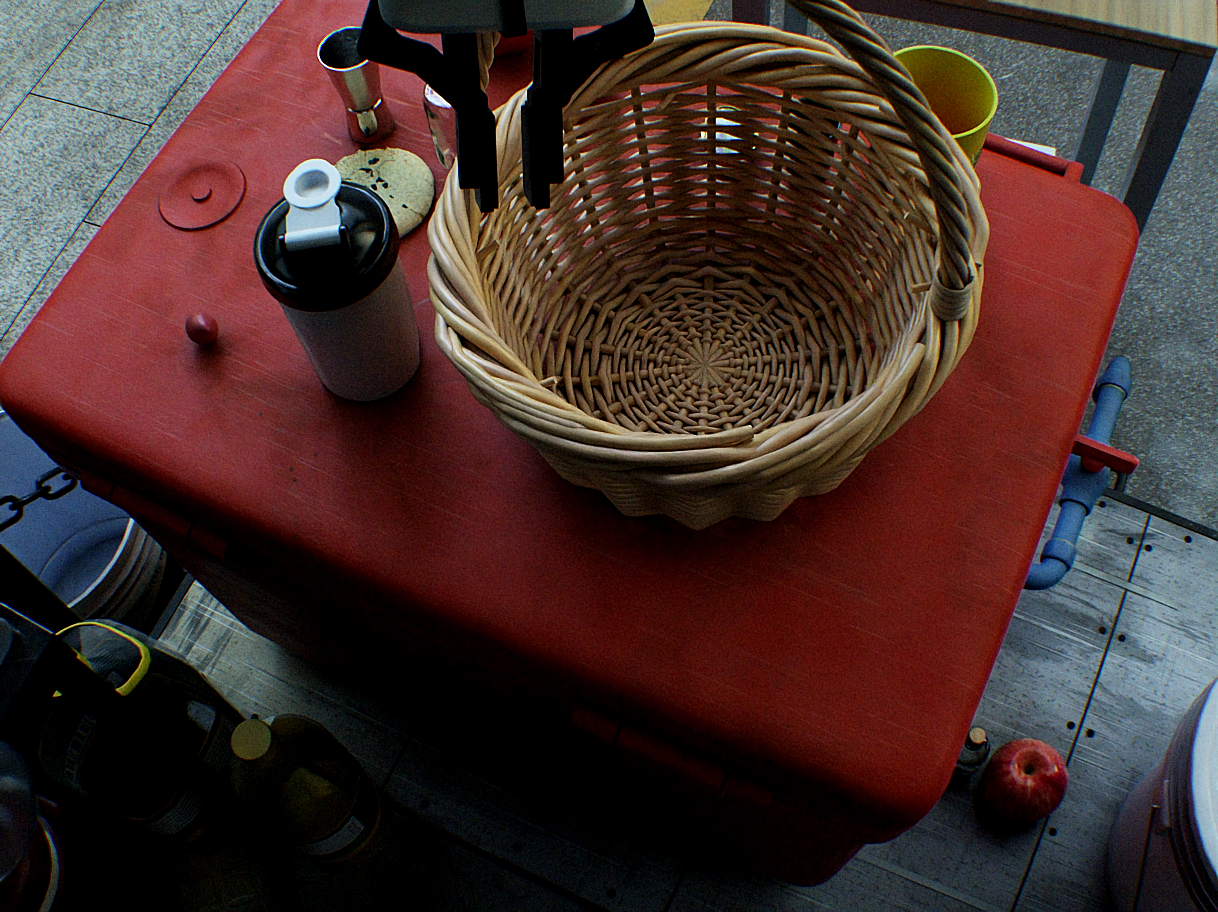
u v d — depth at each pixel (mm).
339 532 850
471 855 1303
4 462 1636
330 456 876
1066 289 898
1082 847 1262
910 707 773
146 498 925
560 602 818
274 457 878
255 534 871
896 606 802
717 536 832
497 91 1013
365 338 825
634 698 794
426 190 959
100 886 1104
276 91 1032
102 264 965
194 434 891
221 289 945
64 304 950
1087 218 925
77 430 903
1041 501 831
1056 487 843
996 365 874
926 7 1237
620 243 938
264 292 941
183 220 975
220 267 954
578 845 1302
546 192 530
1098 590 1385
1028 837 1271
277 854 1314
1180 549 1398
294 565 892
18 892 959
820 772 764
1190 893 982
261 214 974
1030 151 1000
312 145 1002
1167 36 1174
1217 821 940
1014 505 827
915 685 779
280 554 884
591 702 835
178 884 1304
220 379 909
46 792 1356
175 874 1309
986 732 1324
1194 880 973
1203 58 1181
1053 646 1360
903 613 800
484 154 520
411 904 1284
